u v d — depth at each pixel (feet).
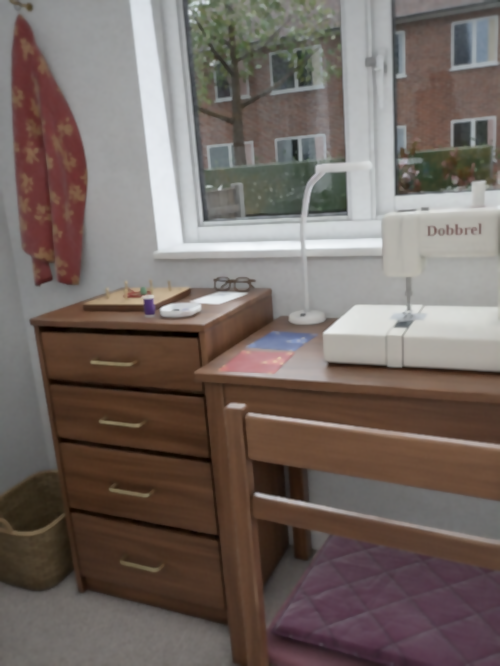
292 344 4.834
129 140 6.094
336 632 3.092
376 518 2.561
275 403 4.217
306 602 3.317
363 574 3.497
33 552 5.876
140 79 5.900
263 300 5.642
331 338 4.209
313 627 3.142
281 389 4.170
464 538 2.383
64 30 6.071
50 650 5.293
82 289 6.817
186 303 5.121
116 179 6.271
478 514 5.626
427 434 3.832
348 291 5.580
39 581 6.023
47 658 5.205
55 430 5.567
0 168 6.846
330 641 3.066
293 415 4.184
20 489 6.777
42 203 6.325
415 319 4.375
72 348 5.227
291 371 4.194
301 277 5.730
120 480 5.396
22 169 6.250
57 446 5.605
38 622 5.646
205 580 5.294
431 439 2.346
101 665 5.083
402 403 3.846
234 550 4.676
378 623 3.114
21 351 7.267
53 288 6.983
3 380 7.032
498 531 5.591
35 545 5.848
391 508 5.969
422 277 5.280
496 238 3.962
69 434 5.504
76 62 6.109
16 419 7.232
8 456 7.138
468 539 2.376
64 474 5.663
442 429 3.784
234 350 4.800
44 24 6.145
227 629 5.372
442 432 3.789
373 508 6.049
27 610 5.819
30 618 5.708
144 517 5.394
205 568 5.259
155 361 4.907
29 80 6.111
